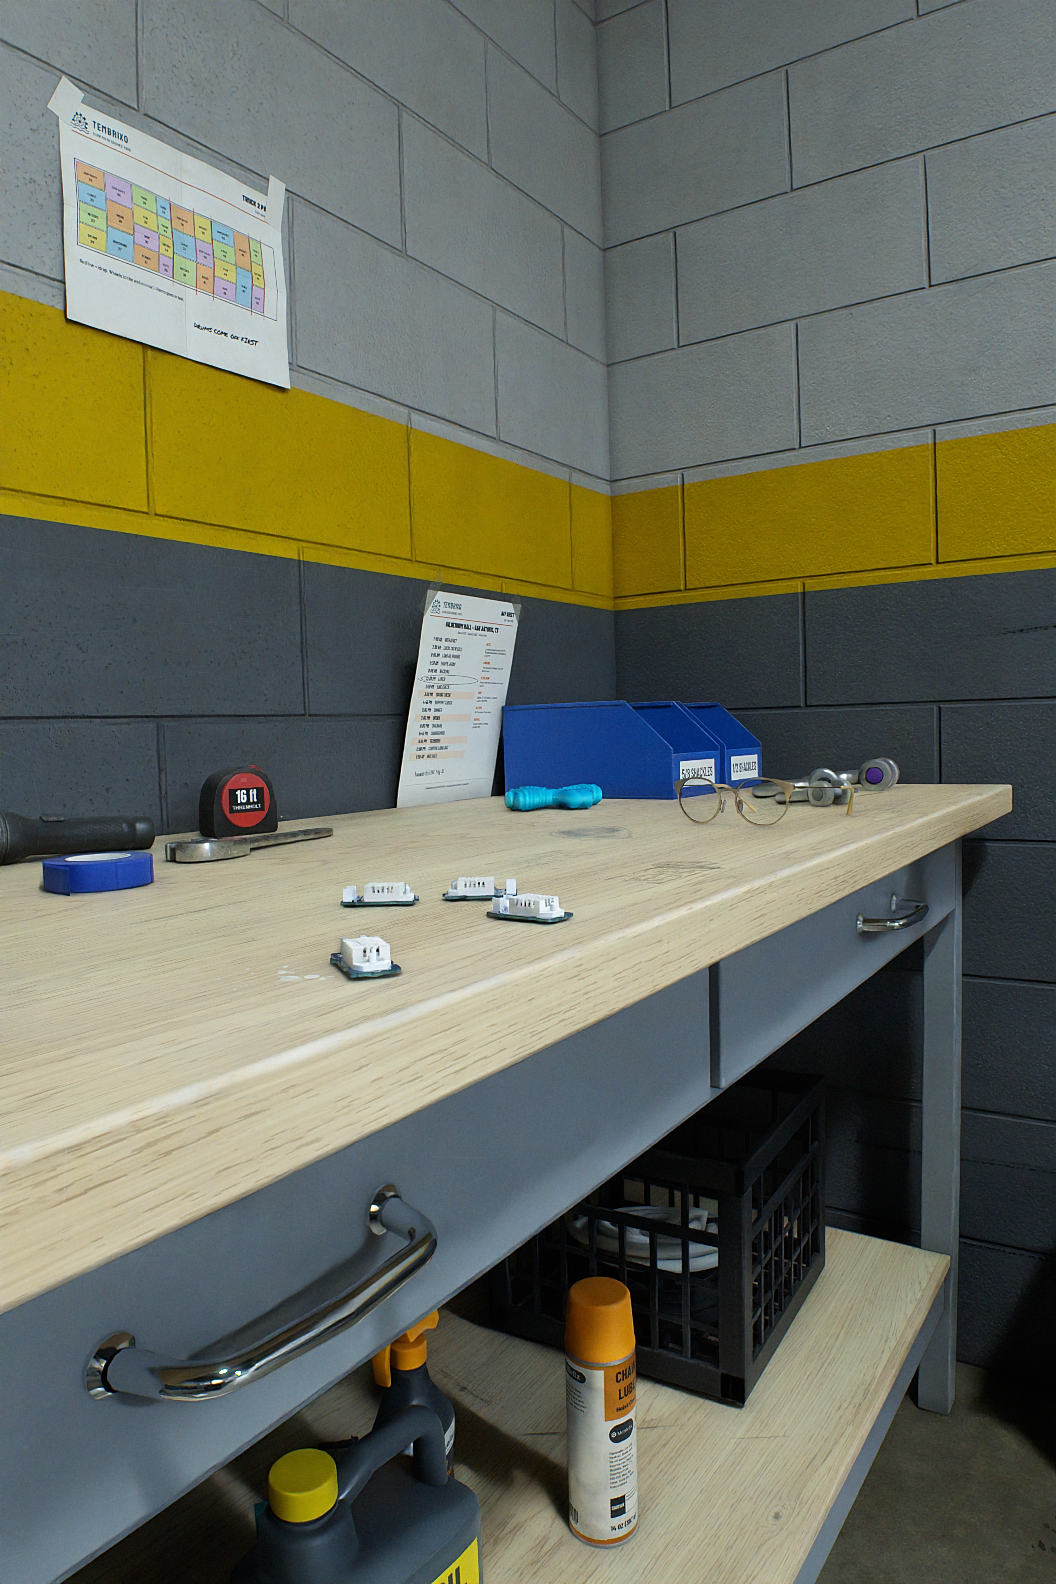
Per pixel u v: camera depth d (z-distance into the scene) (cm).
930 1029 139.4
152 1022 33.8
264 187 112.7
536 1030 41.0
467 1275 46.5
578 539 169.4
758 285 160.8
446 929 48.7
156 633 102.0
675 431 170.6
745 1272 107.4
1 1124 24.8
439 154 138.4
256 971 40.9
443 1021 36.1
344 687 124.2
